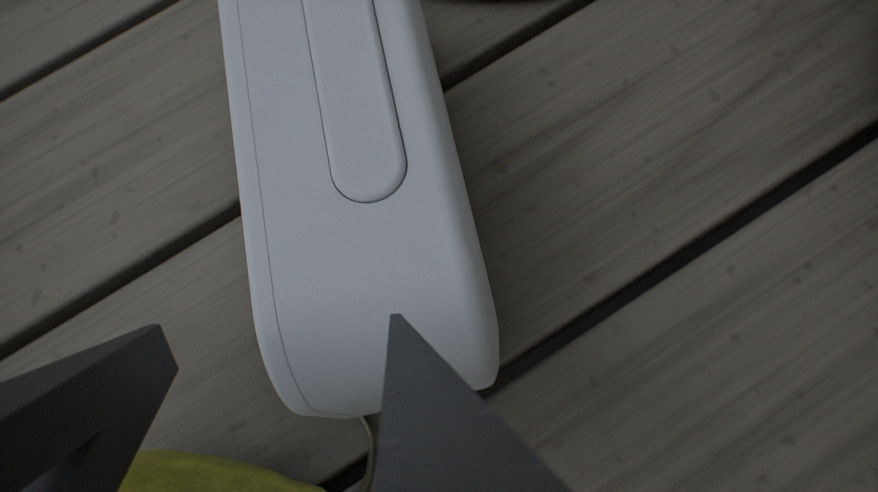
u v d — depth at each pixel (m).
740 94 0.198
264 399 0.183
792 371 0.171
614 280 0.183
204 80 0.221
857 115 0.192
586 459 0.169
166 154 0.213
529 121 0.203
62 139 0.219
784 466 0.164
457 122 0.205
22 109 0.225
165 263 0.200
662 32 0.208
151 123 0.217
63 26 0.235
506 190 0.196
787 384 0.170
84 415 0.079
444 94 0.209
